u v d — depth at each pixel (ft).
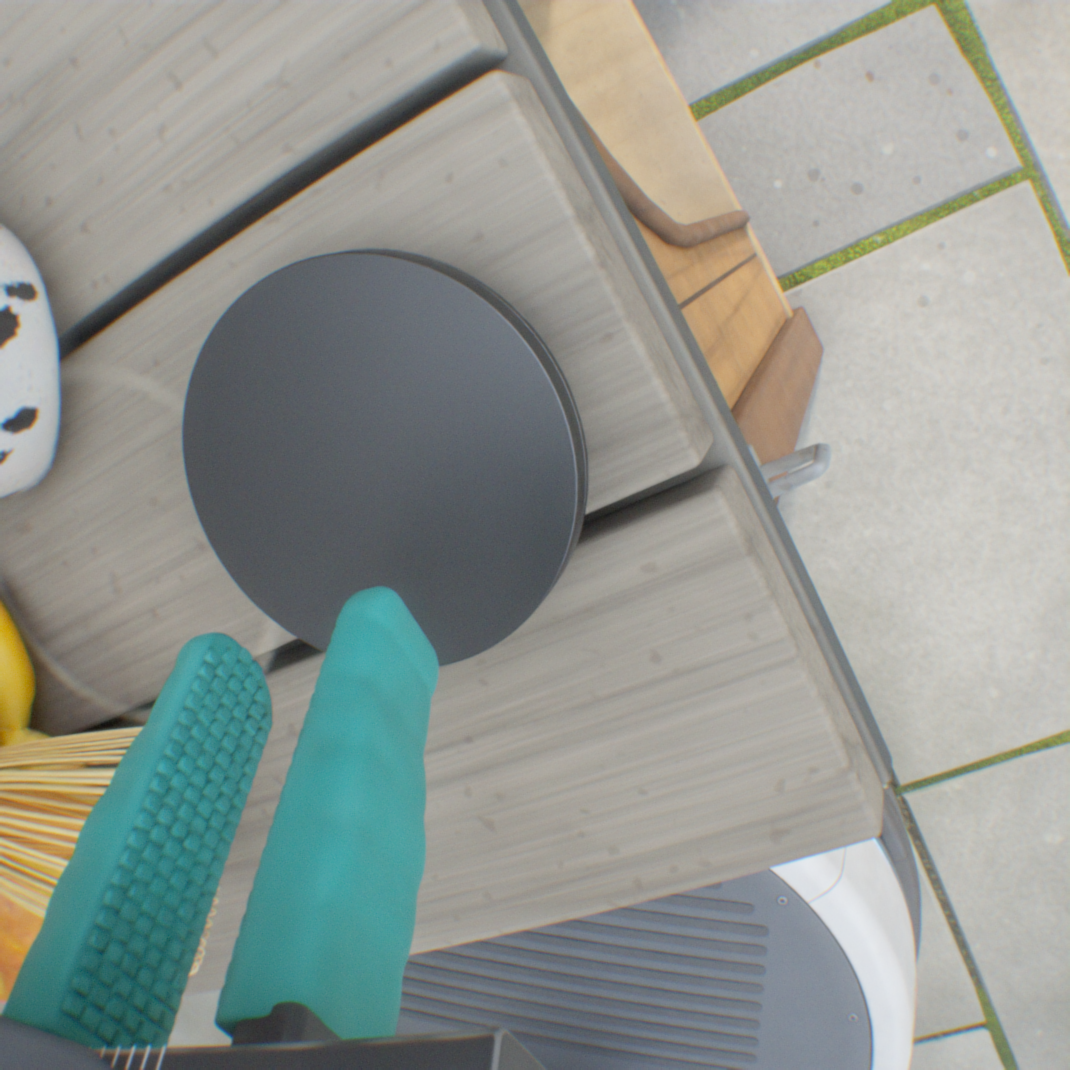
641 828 0.810
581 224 0.679
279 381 0.698
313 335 0.680
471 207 0.691
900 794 3.012
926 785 2.977
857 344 2.635
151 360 0.805
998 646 2.771
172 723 0.518
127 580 0.884
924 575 2.773
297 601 0.751
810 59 2.448
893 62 2.382
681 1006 2.414
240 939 0.384
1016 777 2.873
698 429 0.729
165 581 0.871
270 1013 0.351
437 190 0.694
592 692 0.783
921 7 2.318
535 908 0.868
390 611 0.533
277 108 0.707
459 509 0.689
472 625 0.715
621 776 0.800
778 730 0.749
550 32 2.409
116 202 0.769
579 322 0.696
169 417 0.816
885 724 2.942
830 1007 2.293
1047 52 2.263
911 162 2.449
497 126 0.668
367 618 0.521
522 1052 0.276
